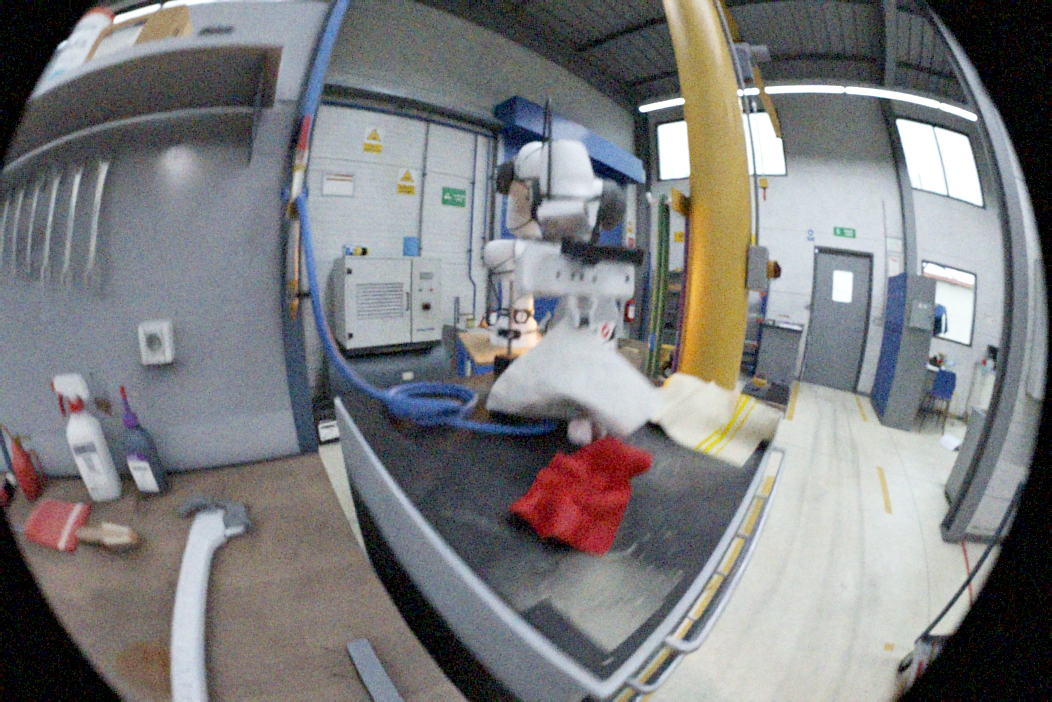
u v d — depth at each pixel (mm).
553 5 2899
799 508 1334
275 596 243
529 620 188
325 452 2034
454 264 3572
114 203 249
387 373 2663
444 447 461
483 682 260
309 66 437
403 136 2892
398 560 412
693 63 788
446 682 189
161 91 205
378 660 195
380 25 2323
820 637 465
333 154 2507
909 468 1180
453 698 171
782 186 3710
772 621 680
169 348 361
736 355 934
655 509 321
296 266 485
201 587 189
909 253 2070
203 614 159
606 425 408
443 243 3440
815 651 414
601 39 3570
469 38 3006
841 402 2868
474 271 3752
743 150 808
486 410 604
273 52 258
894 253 2378
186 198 361
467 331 3196
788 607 711
